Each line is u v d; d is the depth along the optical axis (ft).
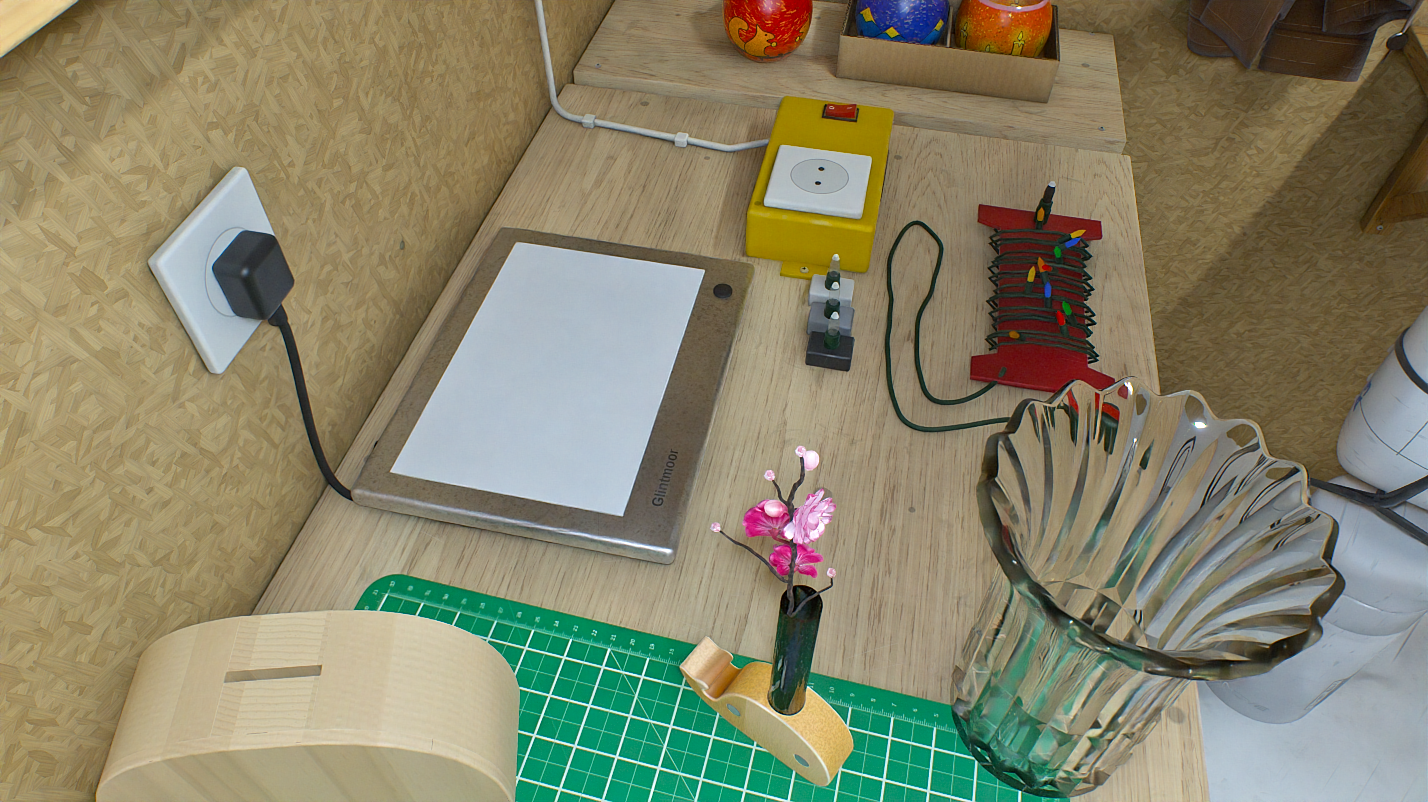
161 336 1.625
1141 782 1.799
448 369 2.375
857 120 2.954
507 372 2.371
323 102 1.978
